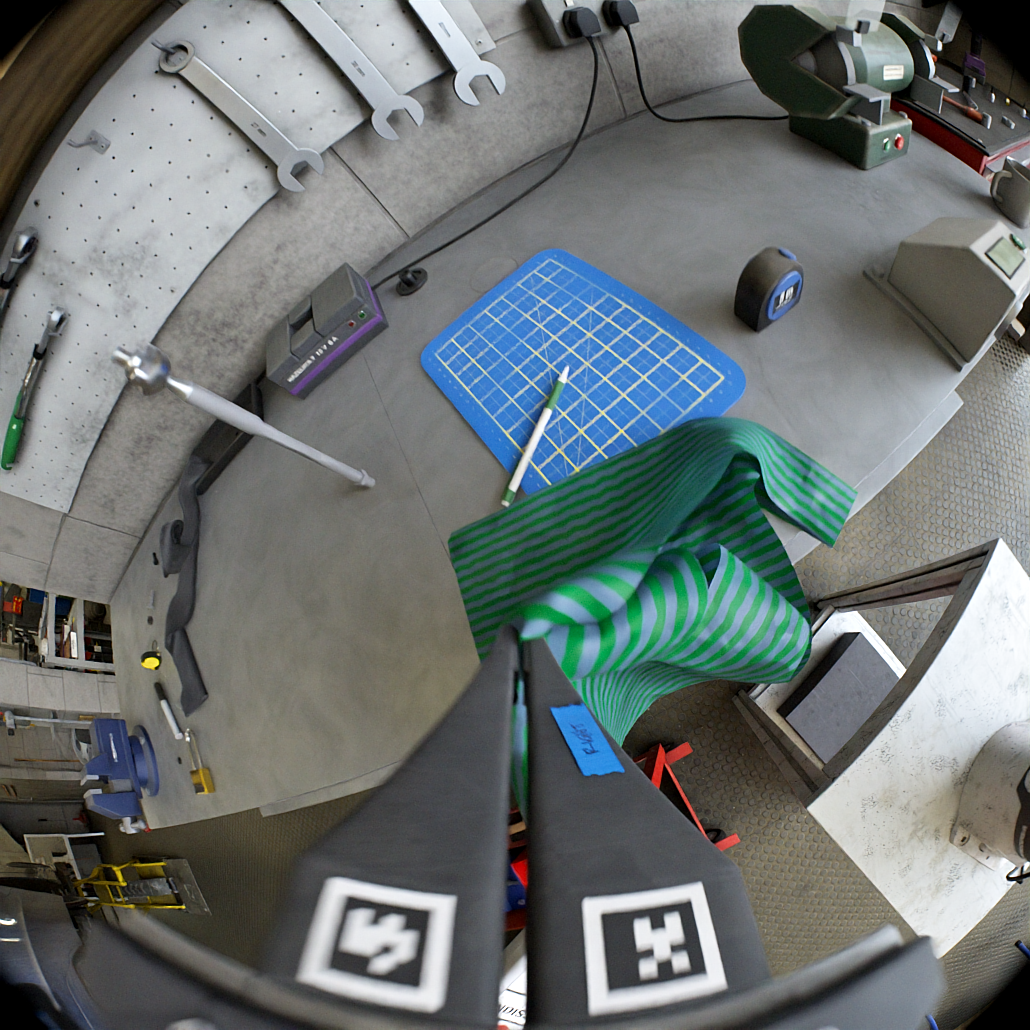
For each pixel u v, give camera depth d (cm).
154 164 24.4
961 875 13.6
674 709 103.1
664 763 84.2
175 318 45.4
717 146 38.4
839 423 26.8
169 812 51.2
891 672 62.1
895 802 23.2
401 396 46.3
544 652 10.7
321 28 19.7
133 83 13.1
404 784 6.3
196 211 33.6
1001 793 12.8
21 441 36.8
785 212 32.4
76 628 136.2
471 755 7.1
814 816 27.3
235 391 62.9
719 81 40.4
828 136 28.4
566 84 39.3
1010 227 15.6
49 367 33.7
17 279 20.5
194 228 35.4
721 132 38.8
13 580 53.2
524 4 25.1
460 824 5.5
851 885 60.4
